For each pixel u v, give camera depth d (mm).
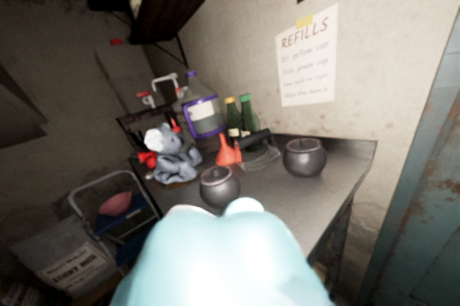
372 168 395
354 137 392
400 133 326
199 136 630
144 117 997
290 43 394
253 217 67
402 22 259
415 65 270
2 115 801
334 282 663
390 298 620
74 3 930
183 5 511
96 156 1168
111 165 1239
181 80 920
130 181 1353
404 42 267
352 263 602
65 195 1111
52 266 945
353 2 288
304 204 311
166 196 470
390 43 279
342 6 301
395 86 299
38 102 936
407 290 549
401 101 303
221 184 318
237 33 497
